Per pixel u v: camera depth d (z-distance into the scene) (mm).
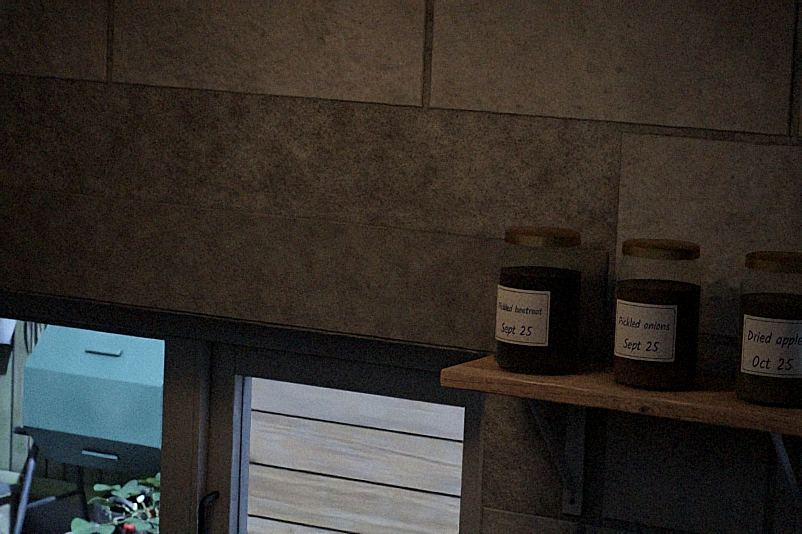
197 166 2950
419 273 2814
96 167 3021
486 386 2591
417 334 2822
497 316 2625
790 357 2463
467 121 2770
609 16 2672
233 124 2920
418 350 2950
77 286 3047
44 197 3060
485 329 2779
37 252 3072
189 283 2967
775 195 2599
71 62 3022
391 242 2828
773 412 2449
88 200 3028
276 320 2912
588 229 2710
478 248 2774
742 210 2618
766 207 2605
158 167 2977
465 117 2771
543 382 2561
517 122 2740
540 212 2736
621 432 2709
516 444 2777
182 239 2966
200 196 2952
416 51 2790
